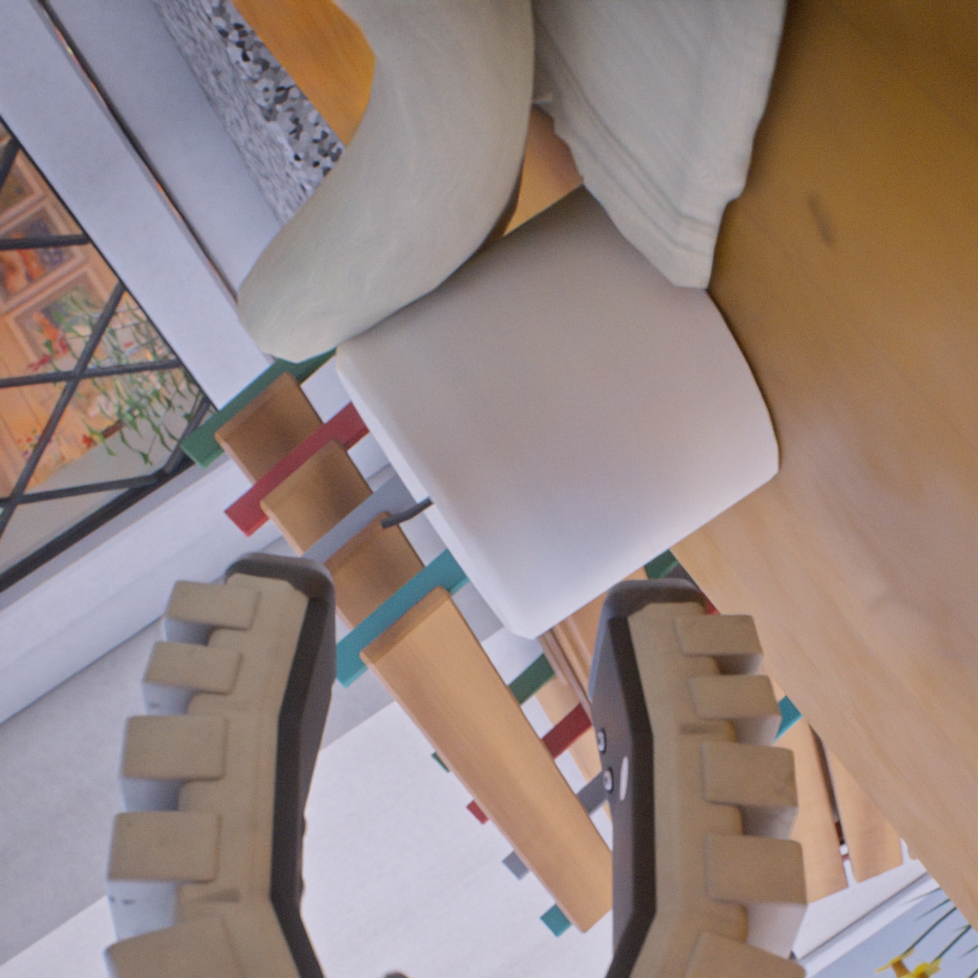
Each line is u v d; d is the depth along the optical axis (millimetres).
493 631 1262
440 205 174
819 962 2394
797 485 225
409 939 1605
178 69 965
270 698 185
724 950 170
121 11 918
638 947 171
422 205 175
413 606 721
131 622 1320
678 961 169
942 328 146
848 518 212
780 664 321
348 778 1309
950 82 117
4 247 1005
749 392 211
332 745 1258
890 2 118
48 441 1142
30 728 1325
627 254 205
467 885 1582
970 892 291
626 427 207
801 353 187
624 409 206
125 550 1236
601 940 1890
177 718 180
